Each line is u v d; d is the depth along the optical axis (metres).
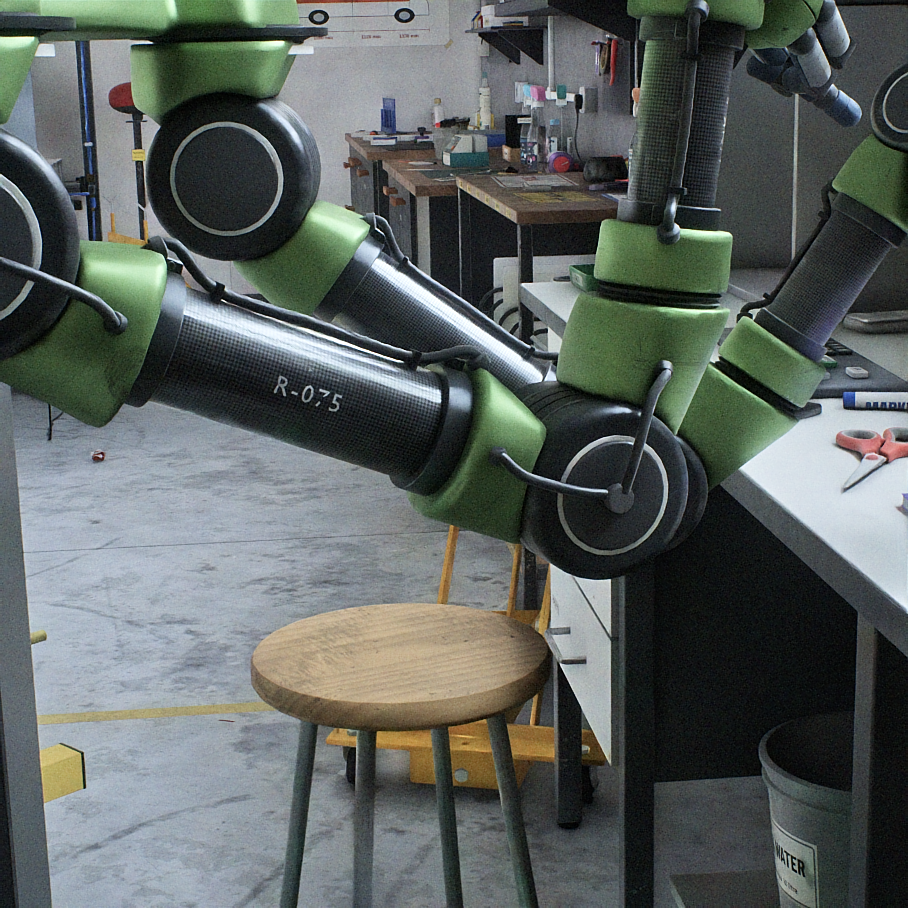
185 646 3.786
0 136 0.793
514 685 1.785
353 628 1.953
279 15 1.228
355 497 5.039
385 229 1.264
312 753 1.952
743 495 1.461
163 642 3.815
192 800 2.994
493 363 1.270
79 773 2.302
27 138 8.052
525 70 7.217
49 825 2.908
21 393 6.767
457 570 4.299
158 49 1.191
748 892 2.243
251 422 0.901
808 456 1.511
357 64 8.560
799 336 1.265
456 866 2.093
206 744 3.238
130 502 5.042
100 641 3.832
